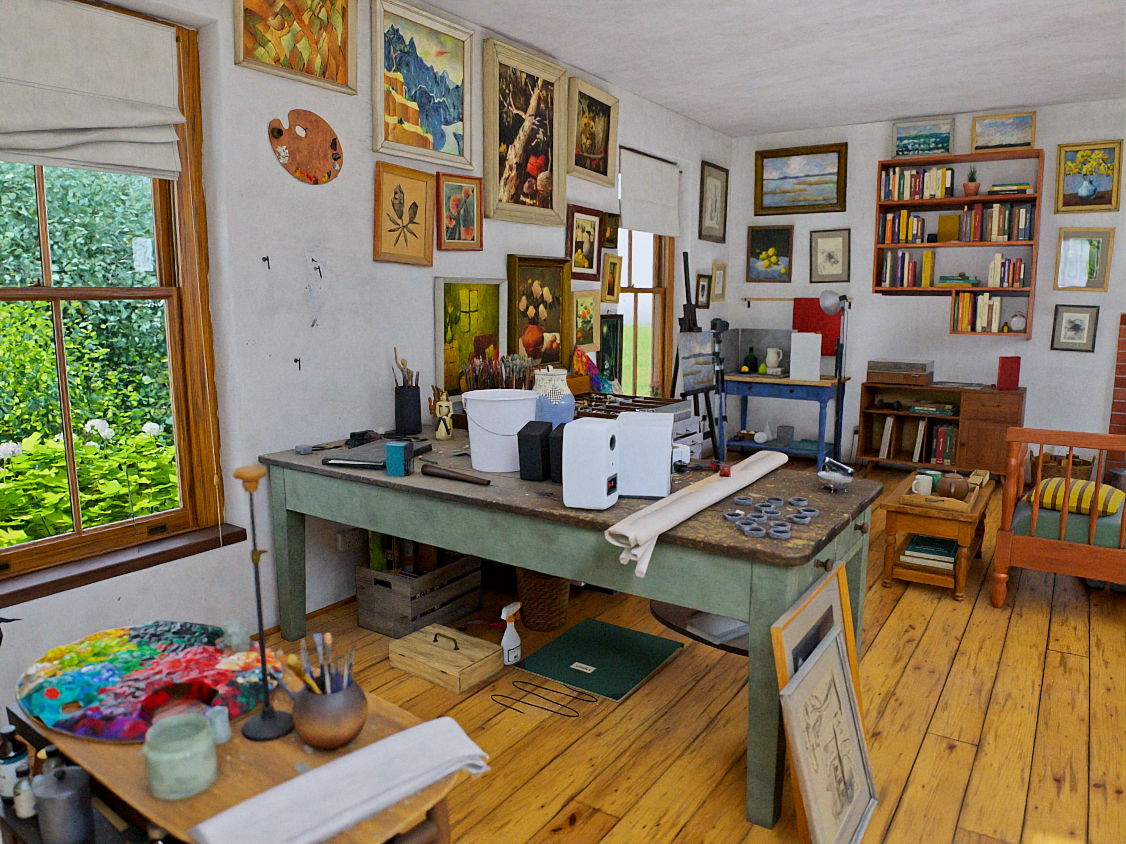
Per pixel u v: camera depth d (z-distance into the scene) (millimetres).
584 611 3400
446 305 3809
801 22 3786
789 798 2097
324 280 3233
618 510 2219
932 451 5620
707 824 1995
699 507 2171
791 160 6284
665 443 2305
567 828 1983
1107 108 5049
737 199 6624
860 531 2481
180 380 2903
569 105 4535
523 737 2411
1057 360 5426
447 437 3332
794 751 1713
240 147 2853
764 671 1923
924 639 3088
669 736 2414
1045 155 5298
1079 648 2972
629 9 3647
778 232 6438
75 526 2639
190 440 2958
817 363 5867
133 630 1823
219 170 2830
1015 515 3607
